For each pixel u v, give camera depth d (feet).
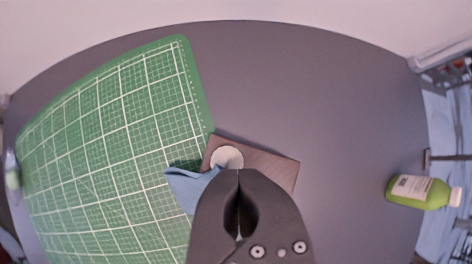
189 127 0.774
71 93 0.719
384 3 0.501
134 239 0.700
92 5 0.456
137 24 0.731
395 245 0.851
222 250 0.229
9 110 0.599
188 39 0.815
